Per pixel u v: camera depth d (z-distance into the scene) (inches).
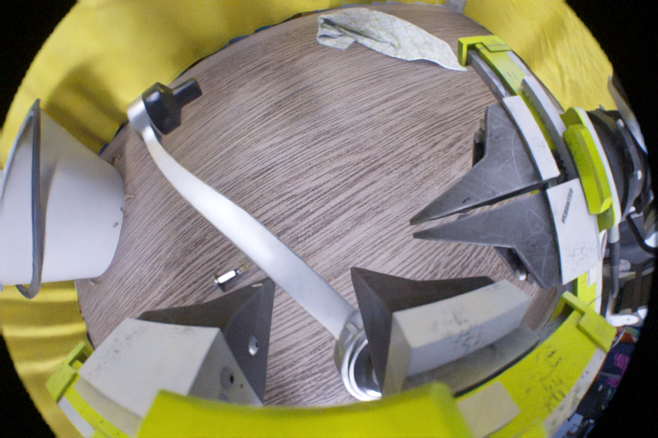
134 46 5.66
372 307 2.39
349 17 8.87
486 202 2.66
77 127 6.65
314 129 9.07
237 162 9.02
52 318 4.62
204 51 10.46
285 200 8.59
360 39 10.01
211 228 8.59
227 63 10.53
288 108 9.37
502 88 2.31
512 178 2.09
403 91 9.29
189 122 9.75
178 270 8.37
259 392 2.05
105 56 4.44
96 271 7.59
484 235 2.46
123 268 8.58
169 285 8.28
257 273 8.18
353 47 10.12
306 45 10.34
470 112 8.96
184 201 8.90
